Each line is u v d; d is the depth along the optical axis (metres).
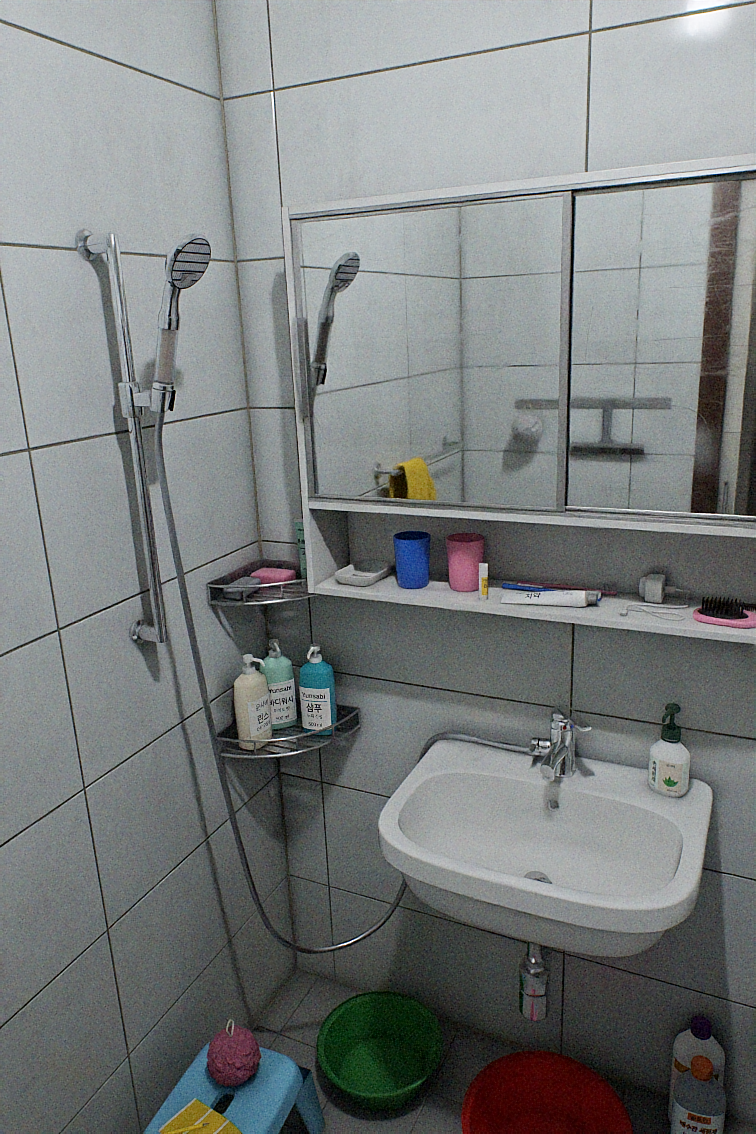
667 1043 1.790
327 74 1.522
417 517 1.689
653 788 1.548
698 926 1.680
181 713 1.683
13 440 1.254
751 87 1.251
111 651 1.484
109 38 1.354
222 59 1.601
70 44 1.286
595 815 1.562
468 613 1.707
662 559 1.499
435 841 1.628
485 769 1.653
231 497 1.773
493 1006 1.971
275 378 1.749
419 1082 1.772
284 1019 2.070
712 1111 1.583
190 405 1.622
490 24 1.381
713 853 1.622
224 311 1.694
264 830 2.018
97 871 1.505
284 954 2.164
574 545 1.563
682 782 1.515
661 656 1.557
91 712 1.453
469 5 1.387
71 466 1.362
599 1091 1.736
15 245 1.228
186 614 1.491
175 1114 1.611
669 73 1.292
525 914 1.345
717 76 1.266
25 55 1.213
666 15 1.272
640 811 1.513
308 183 1.596
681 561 1.486
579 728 1.514
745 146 1.276
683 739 1.583
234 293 1.719
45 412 1.304
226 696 1.822
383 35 1.460
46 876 1.392
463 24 1.399
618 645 1.587
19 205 1.227
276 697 1.867
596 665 1.618
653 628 1.380
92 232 1.358
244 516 1.823
